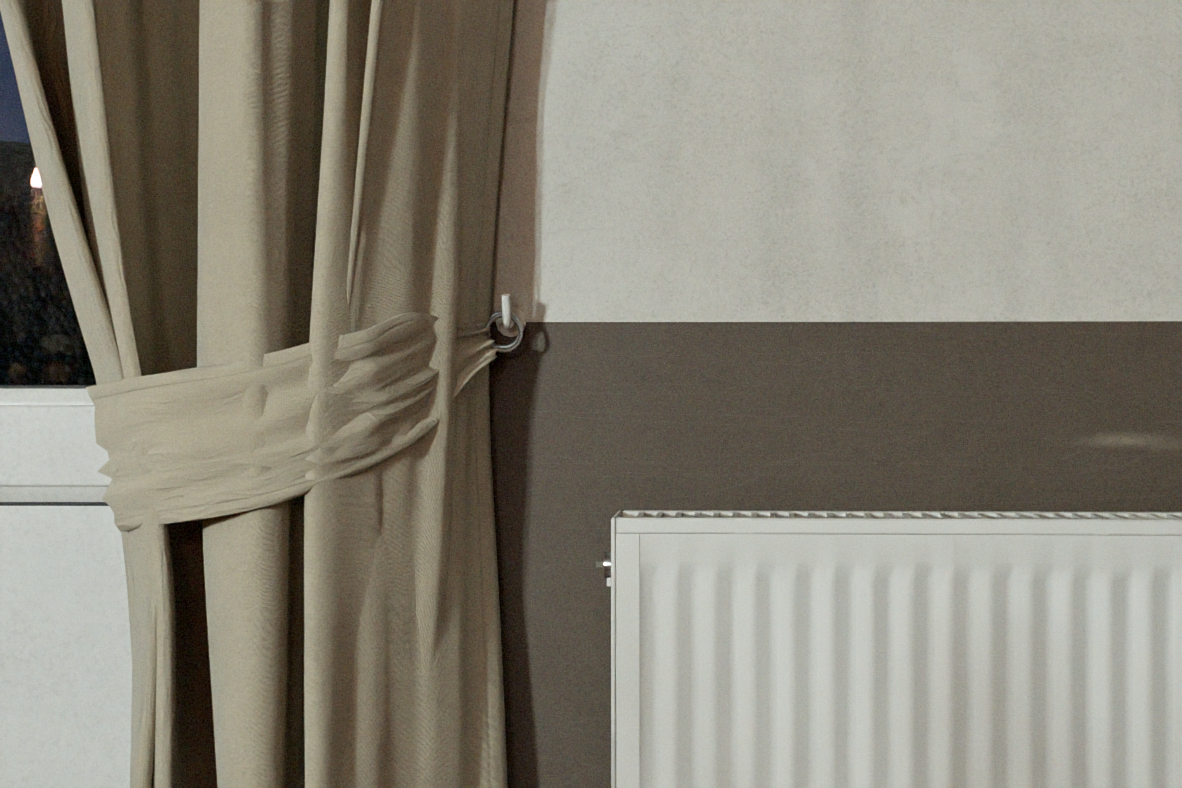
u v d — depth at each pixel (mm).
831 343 2586
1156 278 2566
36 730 2811
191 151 2560
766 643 2451
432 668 2492
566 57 2598
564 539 2604
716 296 2592
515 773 2610
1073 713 2429
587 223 2599
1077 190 2570
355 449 2420
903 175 2580
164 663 2401
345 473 2416
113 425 2418
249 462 2384
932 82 2577
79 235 2408
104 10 2409
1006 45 2572
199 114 2440
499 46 2562
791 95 2585
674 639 2450
